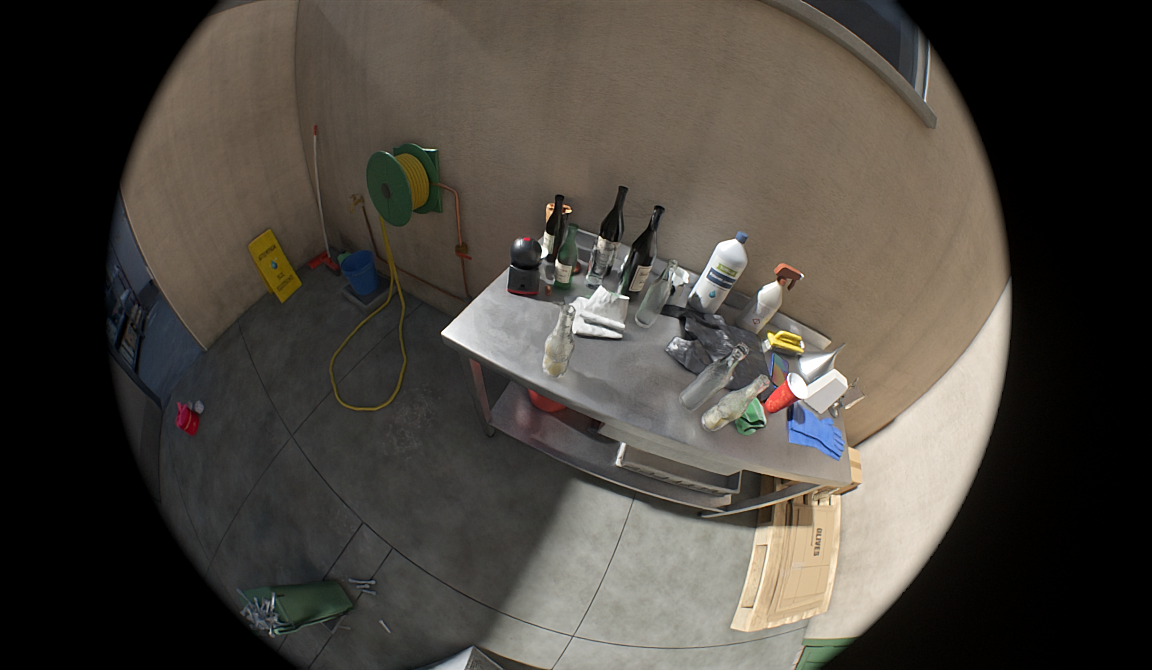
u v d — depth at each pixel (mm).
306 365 1198
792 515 717
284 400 977
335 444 933
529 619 531
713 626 412
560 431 1036
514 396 1131
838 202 454
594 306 672
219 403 692
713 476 892
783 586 408
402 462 988
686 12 352
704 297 732
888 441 561
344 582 422
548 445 983
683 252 818
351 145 1133
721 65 419
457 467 1040
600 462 948
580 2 427
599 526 911
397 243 1507
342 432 995
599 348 615
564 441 1004
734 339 658
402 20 559
